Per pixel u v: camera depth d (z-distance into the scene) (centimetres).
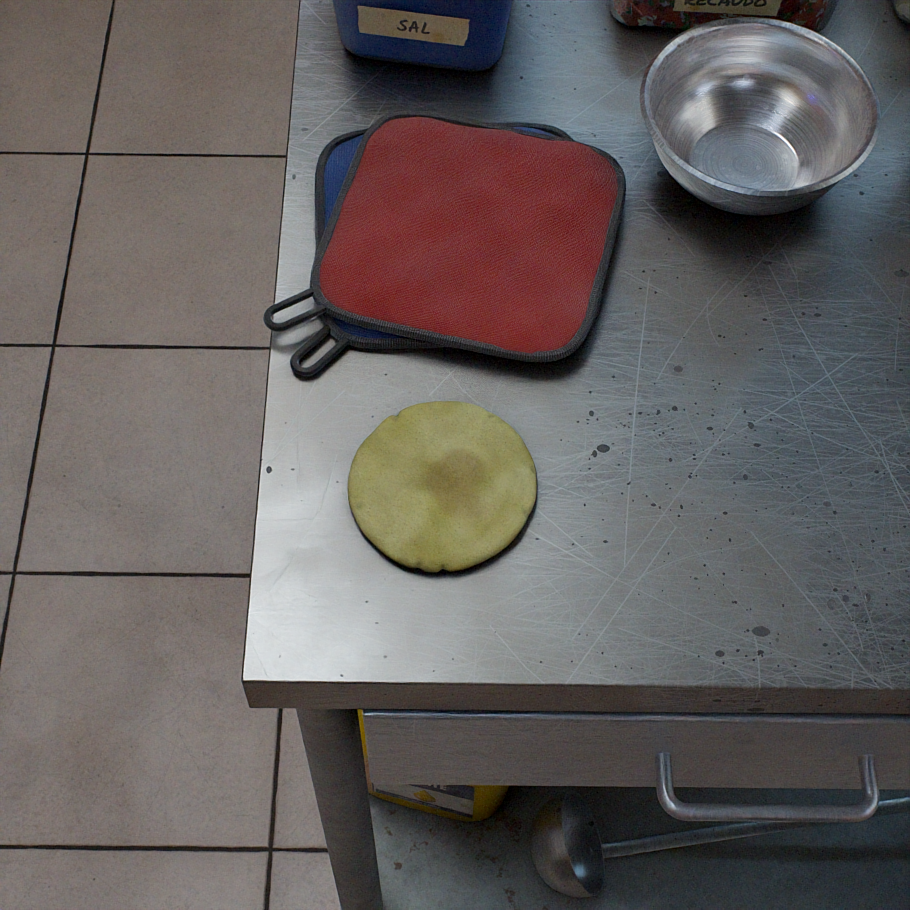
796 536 85.5
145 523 184.6
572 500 86.5
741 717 84.5
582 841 140.6
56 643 176.5
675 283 94.4
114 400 193.6
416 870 139.5
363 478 86.0
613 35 105.2
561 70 103.5
